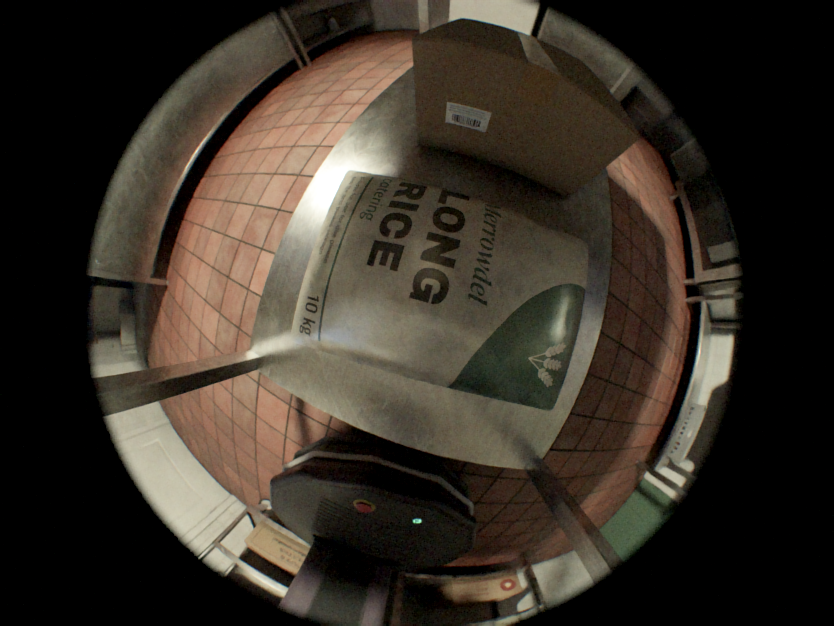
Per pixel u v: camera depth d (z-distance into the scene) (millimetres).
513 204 341
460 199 257
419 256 239
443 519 277
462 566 493
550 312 244
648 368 492
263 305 357
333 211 289
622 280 514
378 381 343
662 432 447
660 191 493
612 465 481
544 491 228
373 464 362
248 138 607
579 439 507
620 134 106
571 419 512
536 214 339
